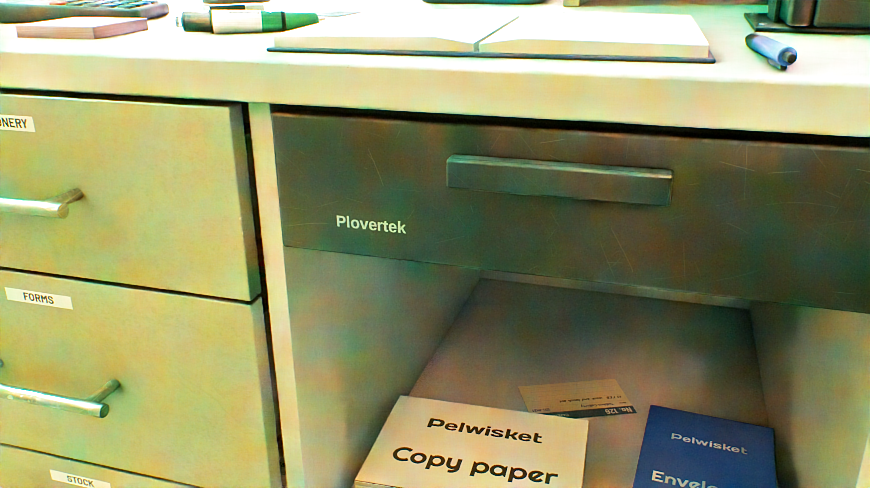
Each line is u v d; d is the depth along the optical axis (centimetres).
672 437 73.4
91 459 70.4
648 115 44.2
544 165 46.5
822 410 62.4
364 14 68.1
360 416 78.0
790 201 44.1
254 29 65.0
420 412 81.1
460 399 92.2
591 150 46.6
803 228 44.5
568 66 46.4
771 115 42.2
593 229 48.4
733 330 107.9
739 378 96.1
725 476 68.0
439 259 52.5
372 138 50.7
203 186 55.4
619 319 111.3
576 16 63.0
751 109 42.4
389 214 52.4
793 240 44.9
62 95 57.2
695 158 44.9
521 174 46.9
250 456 64.0
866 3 58.8
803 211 44.1
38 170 59.6
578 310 114.2
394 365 87.0
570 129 46.7
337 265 68.3
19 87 57.2
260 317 59.8
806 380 69.7
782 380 81.5
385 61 49.0
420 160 50.2
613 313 113.1
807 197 43.8
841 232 43.9
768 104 42.0
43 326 65.8
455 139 48.9
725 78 42.3
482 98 46.8
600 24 57.2
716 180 45.0
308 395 65.2
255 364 60.1
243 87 51.5
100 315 63.3
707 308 114.4
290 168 53.4
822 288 45.4
